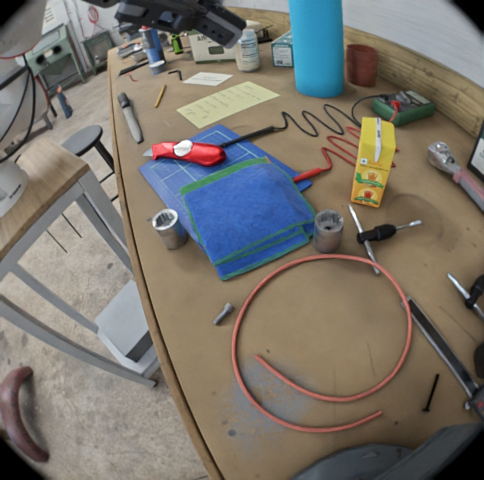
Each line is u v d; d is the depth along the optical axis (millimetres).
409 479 94
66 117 3154
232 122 523
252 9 964
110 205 561
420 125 454
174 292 318
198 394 243
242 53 638
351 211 330
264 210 337
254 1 940
